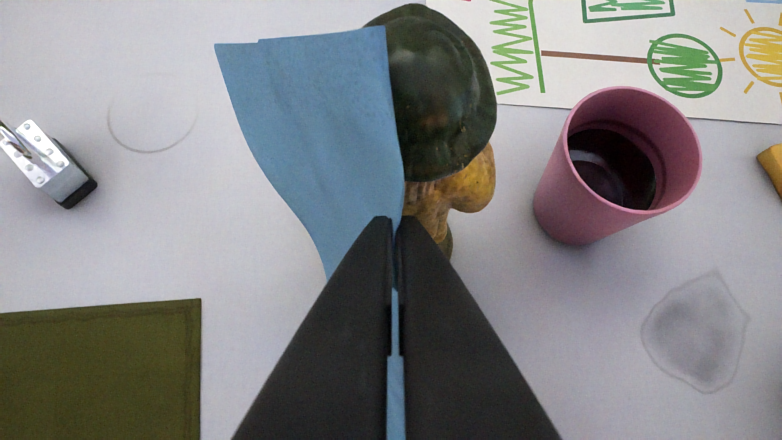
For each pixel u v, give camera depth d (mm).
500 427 88
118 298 315
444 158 171
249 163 345
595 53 378
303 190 215
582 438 298
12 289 315
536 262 330
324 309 120
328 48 149
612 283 327
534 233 335
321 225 226
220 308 315
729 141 360
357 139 159
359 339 110
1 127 278
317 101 169
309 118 179
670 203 261
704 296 326
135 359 304
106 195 335
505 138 356
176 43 372
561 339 315
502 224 337
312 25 380
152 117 353
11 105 353
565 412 302
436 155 170
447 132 166
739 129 364
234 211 334
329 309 120
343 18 382
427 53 158
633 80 372
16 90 357
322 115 170
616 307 322
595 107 283
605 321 319
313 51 156
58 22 375
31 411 293
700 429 301
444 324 114
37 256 322
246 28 377
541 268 328
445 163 171
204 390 300
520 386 97
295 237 330
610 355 313
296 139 196
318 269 324
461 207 227
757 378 311
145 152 345
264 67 191
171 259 323
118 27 375
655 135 287
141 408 295
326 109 166
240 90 220
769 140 362
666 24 388
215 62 368
